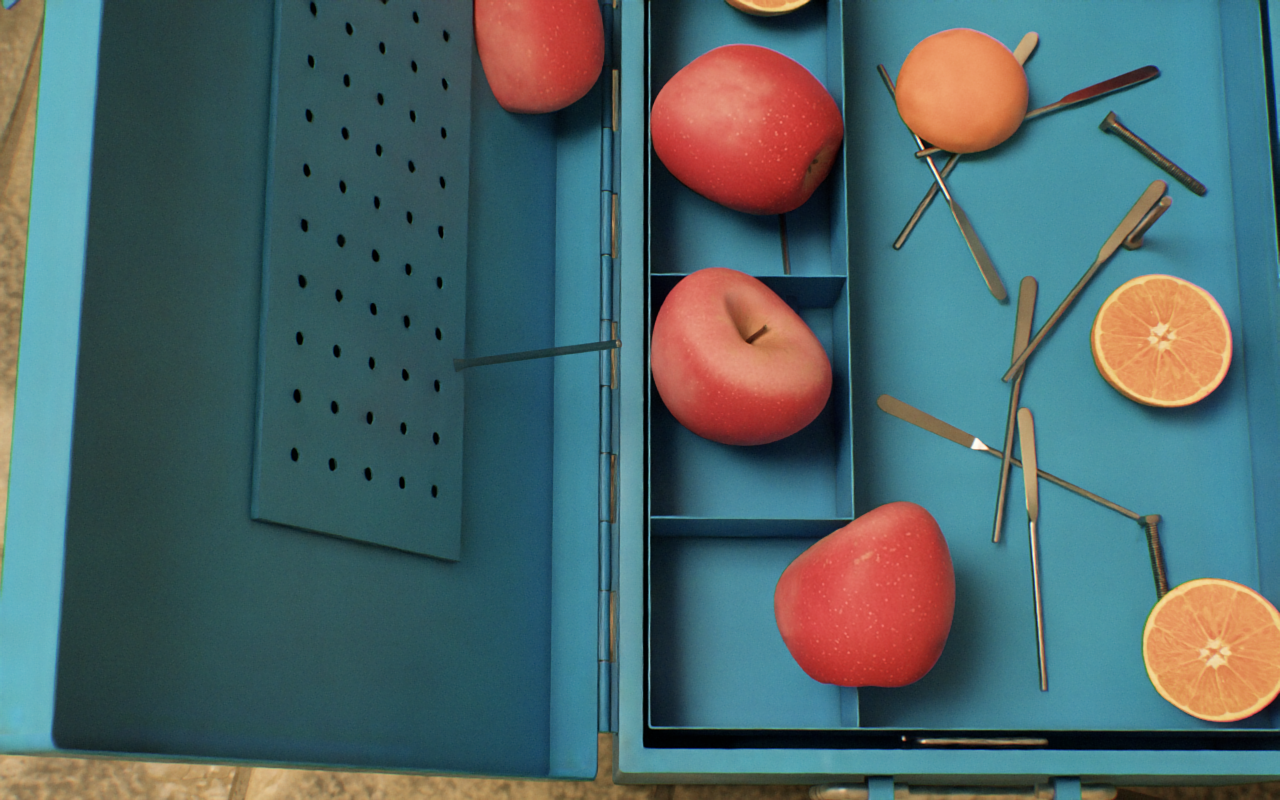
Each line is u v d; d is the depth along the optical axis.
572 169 1.020
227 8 0.804
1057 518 1.018
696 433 0.973
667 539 1.010
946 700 0.995
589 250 1.005
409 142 0.902
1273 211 0.997
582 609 0.964
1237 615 0.963
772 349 0.932
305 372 0.816
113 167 0.735
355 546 0.839
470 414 0.929
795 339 0.947
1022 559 1.012
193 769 1.108
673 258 1.044
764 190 0.976
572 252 1.010
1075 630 1.005
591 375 0.989
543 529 0.975
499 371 0.955
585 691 0.954
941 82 1.032
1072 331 1.041
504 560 0.940
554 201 1.020
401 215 0.890
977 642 1.002
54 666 0.646
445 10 0.941
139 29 0.756
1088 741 1.123
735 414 0.935
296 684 0.795
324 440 0.822
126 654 0.713
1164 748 1.123
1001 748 1.121
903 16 1.079
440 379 0.903
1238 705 0.964
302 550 0.808
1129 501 1.021
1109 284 1.047
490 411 0.944
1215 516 1.020
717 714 0.990
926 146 1.063
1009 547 1.014
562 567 0.975
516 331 0.973
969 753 0.926
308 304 0.823
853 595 0.897
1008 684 0.998
